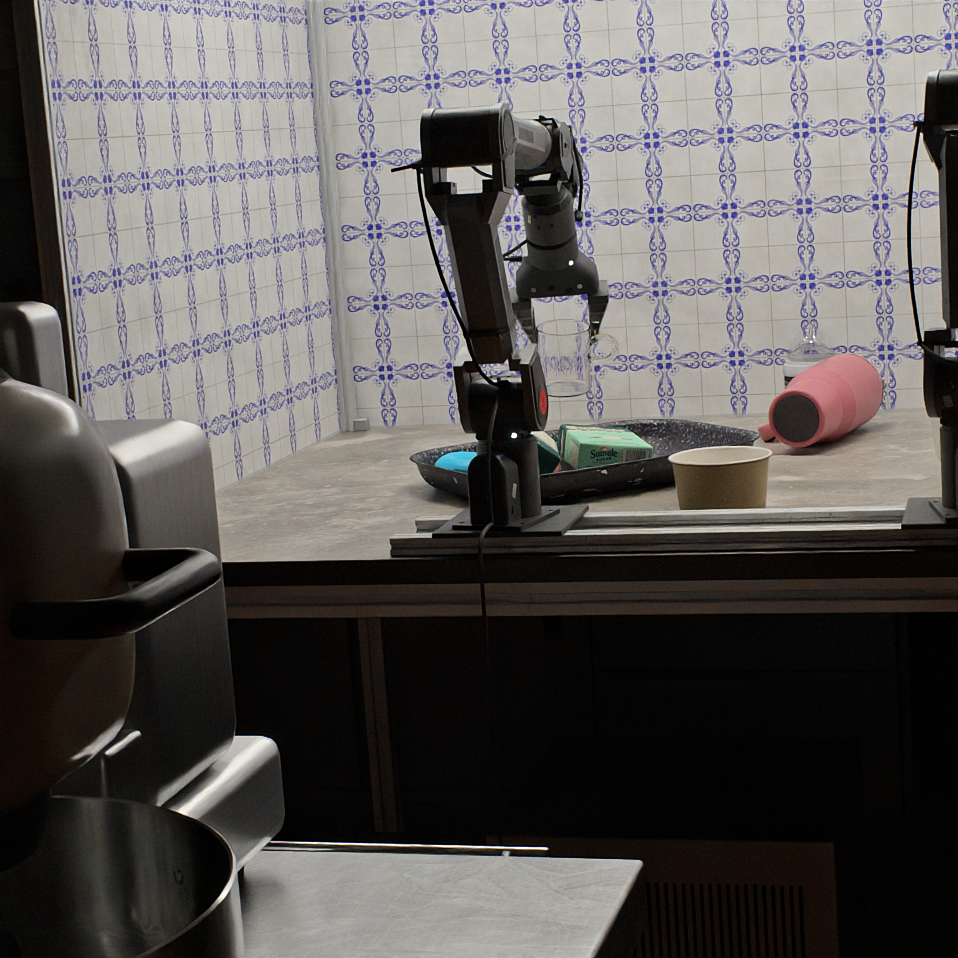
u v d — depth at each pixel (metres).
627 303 2.993
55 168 2.181
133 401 2.398
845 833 2.395
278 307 2.868
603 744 2.677
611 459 2.504
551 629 3.489
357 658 3.573
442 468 2.450
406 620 3.537
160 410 2.471
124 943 0.734
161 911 0.722
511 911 1.109
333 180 3.049
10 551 0.571
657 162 2.946
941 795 3.417
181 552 0.631
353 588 2.181
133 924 0.731
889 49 2.840
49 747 0.591
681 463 2.249
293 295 2.928
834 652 3.312
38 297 3.828
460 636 3.518
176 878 0.713
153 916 0.725
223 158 2.686
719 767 2.549
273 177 2.862
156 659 1.056
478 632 3.508
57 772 0.601
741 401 2.978
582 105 2.958
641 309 2.990
